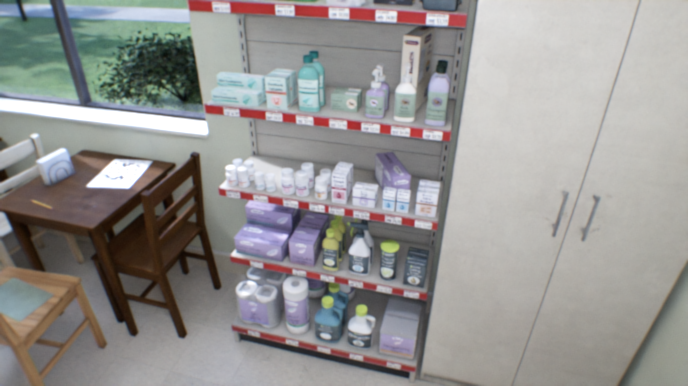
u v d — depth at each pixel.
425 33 1.487
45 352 2.130
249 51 1.834
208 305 2.433
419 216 1.671
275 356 2.154
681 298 1.453
